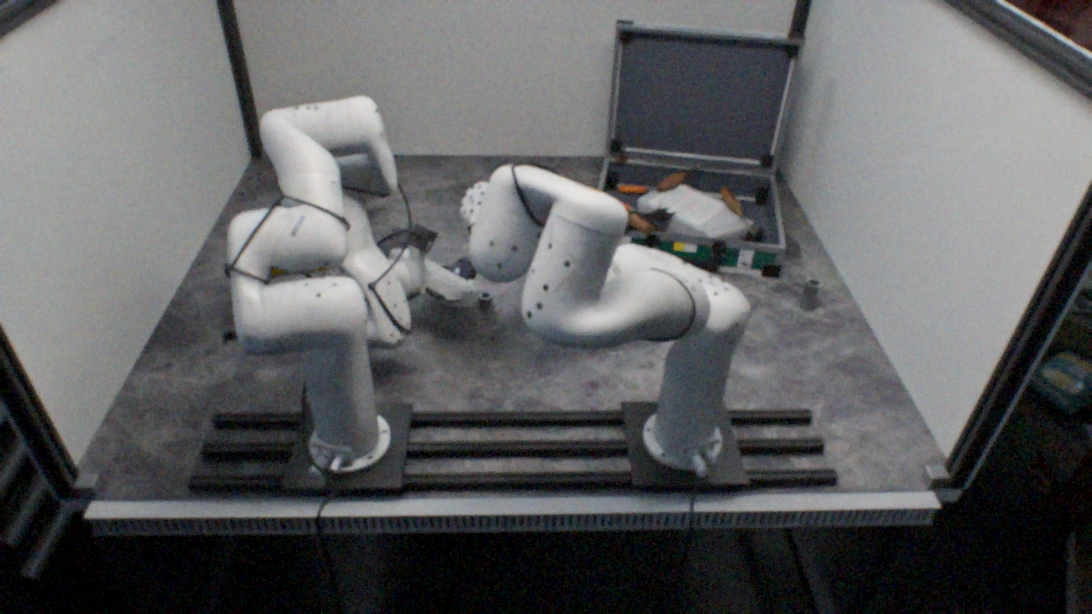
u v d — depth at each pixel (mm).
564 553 2016
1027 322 1023
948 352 1254
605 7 1843
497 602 1900
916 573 1992
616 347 1461
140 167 1412
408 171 1991
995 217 1130
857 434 1299
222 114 1817
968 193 1198
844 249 1650
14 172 1049
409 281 1370
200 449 1236
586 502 1177
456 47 1890
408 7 1827
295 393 1342
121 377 1343
